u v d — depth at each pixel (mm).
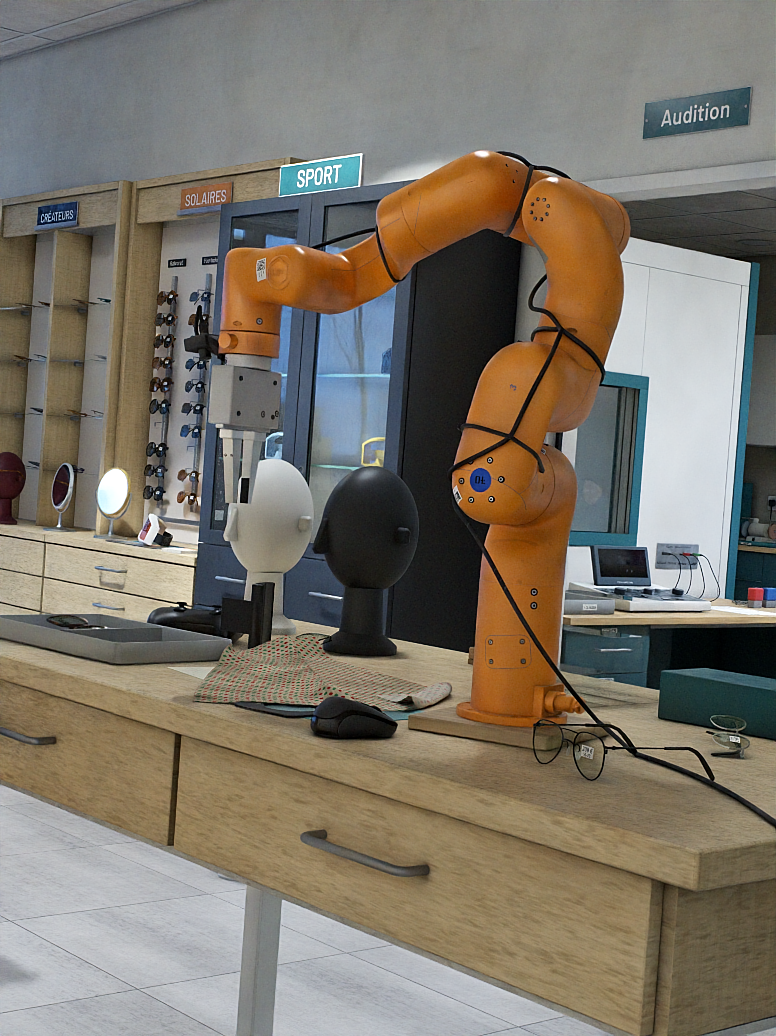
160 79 6515
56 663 2202
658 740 1911
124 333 6345
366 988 3809
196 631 2586
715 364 6893
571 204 1790
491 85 5083
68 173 7040
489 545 1876
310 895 1759
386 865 1613
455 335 4797
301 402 5041
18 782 2249
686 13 4510
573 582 6059
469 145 5148
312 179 5070
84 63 6970
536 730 1813
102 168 6829
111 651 2232
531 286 4921
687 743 1904
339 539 2536
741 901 1467
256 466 2105
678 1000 1420
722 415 6945
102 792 2084
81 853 4875
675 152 4521
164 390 6263
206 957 3957
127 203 6336
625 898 1429
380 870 1620
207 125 6254
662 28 4572
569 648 5488
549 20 4904
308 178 5086
